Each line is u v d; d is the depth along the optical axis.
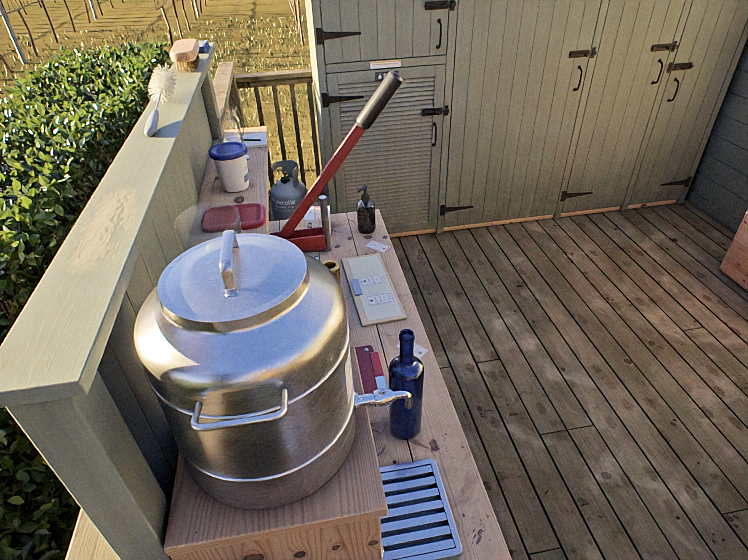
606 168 3.332
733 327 2.580
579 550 1.724
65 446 0.498
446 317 2.725
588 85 2.960
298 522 0.639
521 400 2.259
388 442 1.119
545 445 2.068
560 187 3.361
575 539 1.754
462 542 0.937
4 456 1.414
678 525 1.779
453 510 0.987
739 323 2.603
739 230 2.790
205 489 0.664
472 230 3.438
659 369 2.370
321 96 2.737
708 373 2.339
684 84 3.062
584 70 2.901
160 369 0.521
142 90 2.771
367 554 0.728
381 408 1.195
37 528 1.418
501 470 1.980
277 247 0.607
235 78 3.126
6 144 1.933
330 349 0.565
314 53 2.680
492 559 0.911
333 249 1.761
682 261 3.061
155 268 0.862
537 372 2.383
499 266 3.088
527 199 3.374
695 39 2.902
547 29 2.727
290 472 0.614
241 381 0.507
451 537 0.934
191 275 0.560
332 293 0.596
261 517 0.646
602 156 3.271
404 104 2.845
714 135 3.355
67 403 0.464
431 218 3.334
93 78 2.792
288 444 0.585
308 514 0.647
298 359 0.527
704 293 2.809
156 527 0.627
